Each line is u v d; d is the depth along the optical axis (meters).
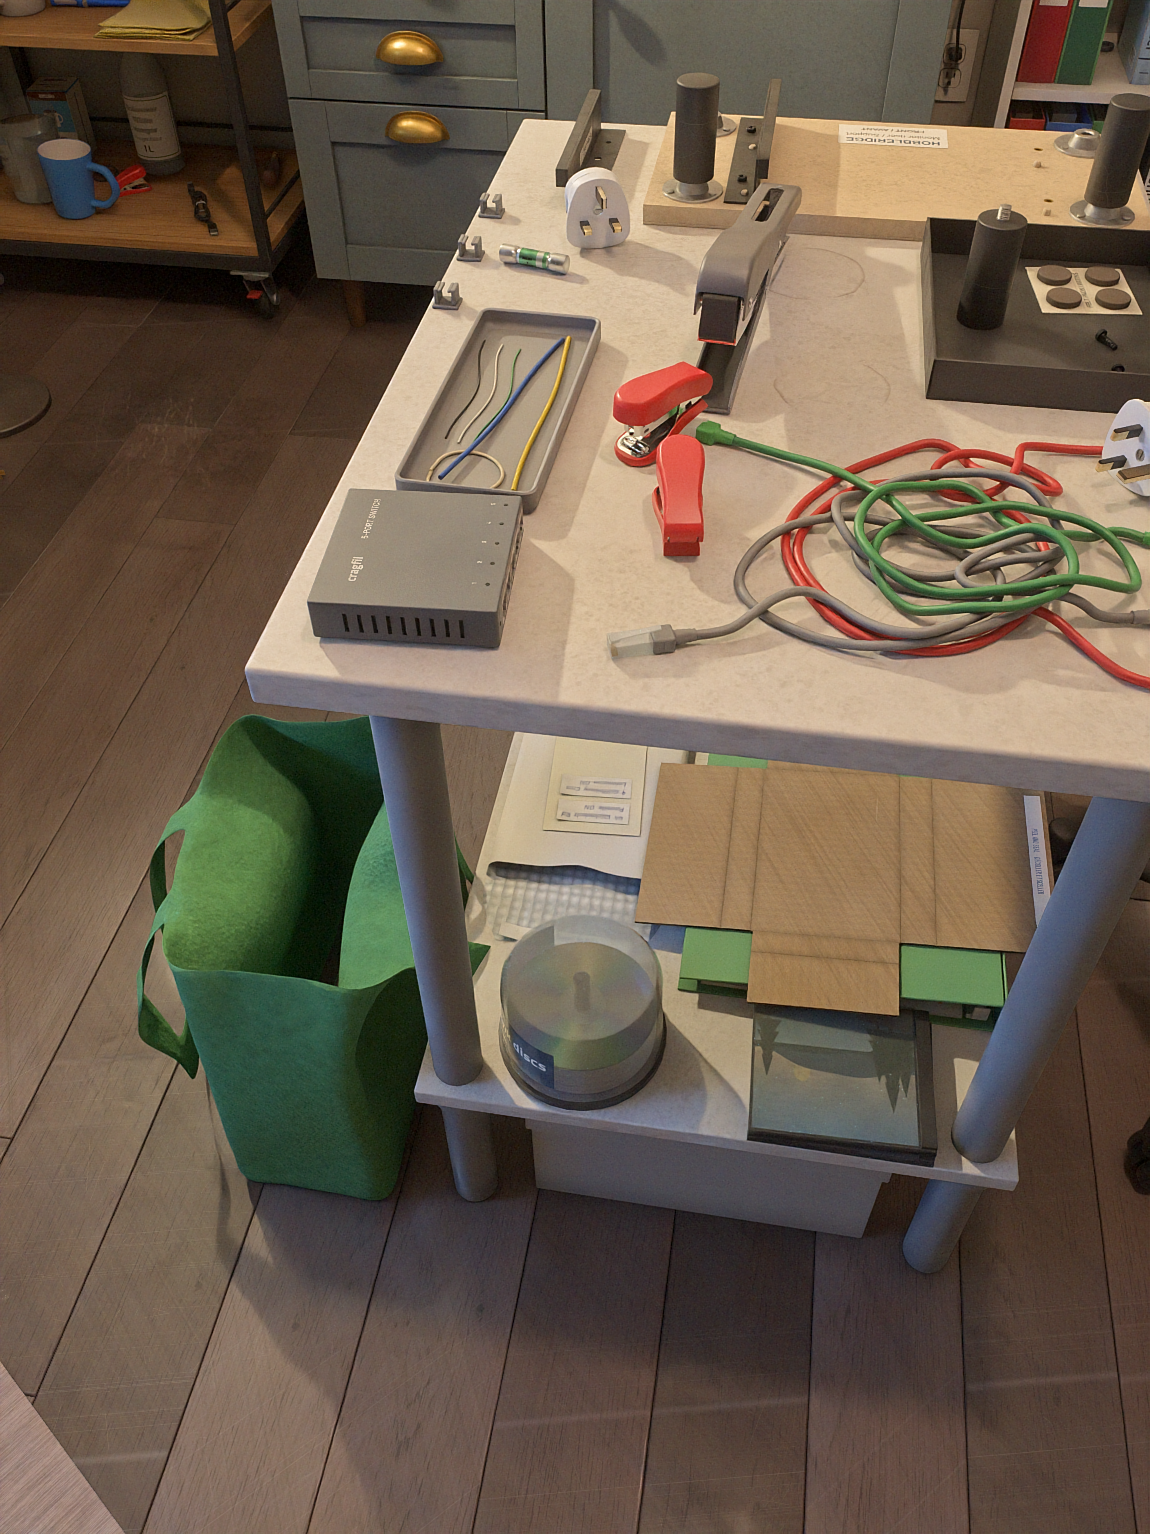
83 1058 1.287
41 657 1.702
